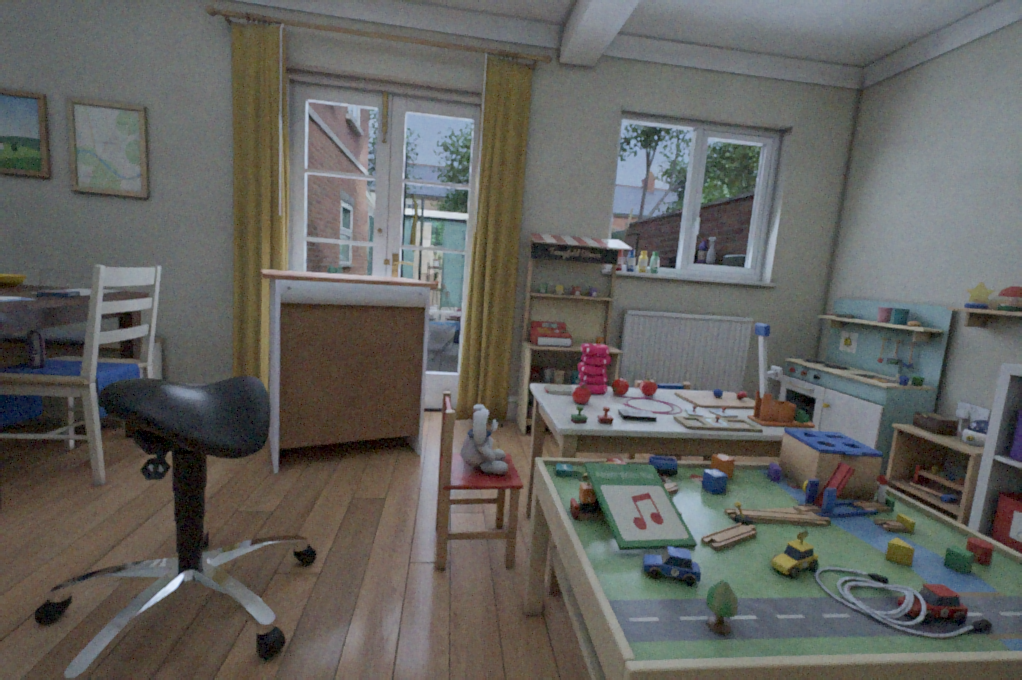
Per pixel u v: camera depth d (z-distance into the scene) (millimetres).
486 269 2952
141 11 2673
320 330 2225
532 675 1207
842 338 3249
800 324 3456
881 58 3020
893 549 1020
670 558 891
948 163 2666
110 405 1109
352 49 2832
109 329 2873
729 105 3169
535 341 2963
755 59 3099
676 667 675
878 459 1300
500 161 2897
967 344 2515
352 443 2632
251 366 2866
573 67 3008
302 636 1278
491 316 3015
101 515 1777
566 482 1281
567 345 2955
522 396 3040
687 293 3312
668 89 3103
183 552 1295
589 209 3144
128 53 2692
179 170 2803
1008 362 2333
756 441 1551
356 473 2266
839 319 3132
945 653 747
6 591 1376
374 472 2290
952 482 2338
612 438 1485
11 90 2630
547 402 1688
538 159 3057
